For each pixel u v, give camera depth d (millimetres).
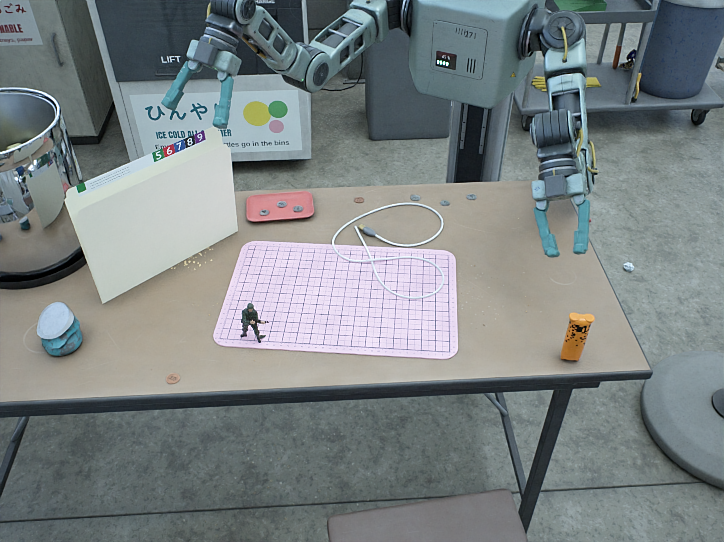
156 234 1333
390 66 2858
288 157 2847
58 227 1332
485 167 2047
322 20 3485
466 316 1308
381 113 3003
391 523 1271
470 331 1279
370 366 1217
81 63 2870
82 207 1205
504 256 1436
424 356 1231
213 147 1346
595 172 1448
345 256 1434
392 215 1541
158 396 1172
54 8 2641
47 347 1231
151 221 1305
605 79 3220
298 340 1260
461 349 1246
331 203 1575
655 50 2984
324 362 1224
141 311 1320
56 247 1348
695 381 1982
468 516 1280
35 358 1233
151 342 1261
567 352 1203
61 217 1329
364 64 3464
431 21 1627
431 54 1679
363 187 1622
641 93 3118
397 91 2936
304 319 1299
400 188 1618
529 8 1544
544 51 1582
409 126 3055
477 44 1607
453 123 2013
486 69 1636
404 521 1273
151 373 1207
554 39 1533
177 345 1255
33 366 1219
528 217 1535
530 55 1638
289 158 2851
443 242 1471
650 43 2993
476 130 1984
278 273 1395
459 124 1996
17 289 1366
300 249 1451
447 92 1723
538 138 1200
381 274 1392
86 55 2934
